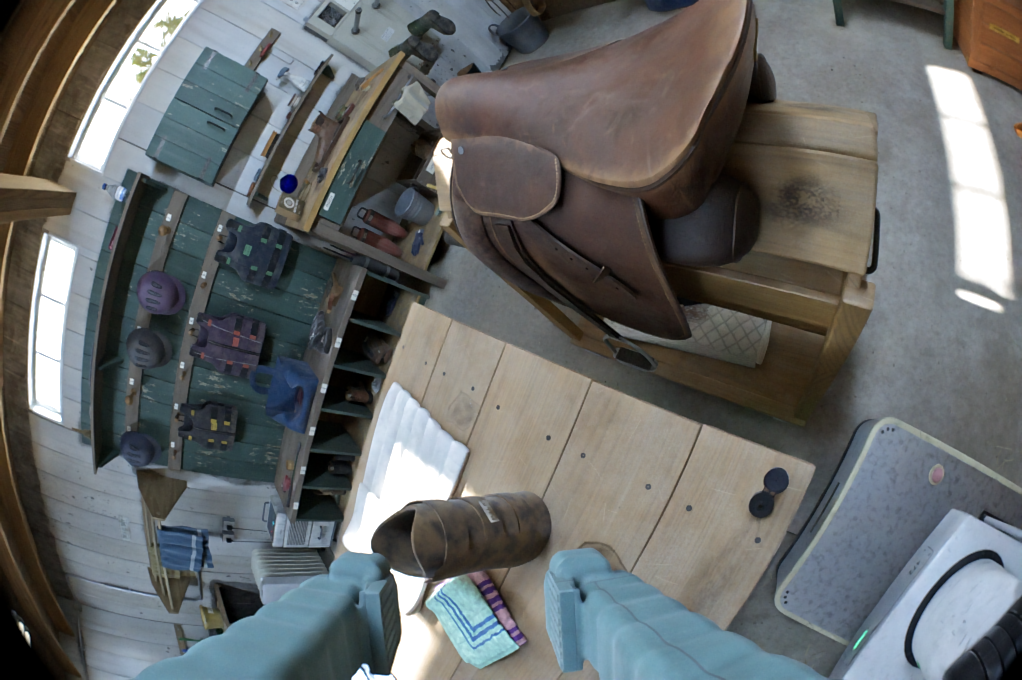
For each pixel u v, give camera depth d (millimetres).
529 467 492
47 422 691
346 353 2113
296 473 1727
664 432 397
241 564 1779
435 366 671
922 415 619
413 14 1870
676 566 334
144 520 1205
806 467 287
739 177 340
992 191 481
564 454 466
